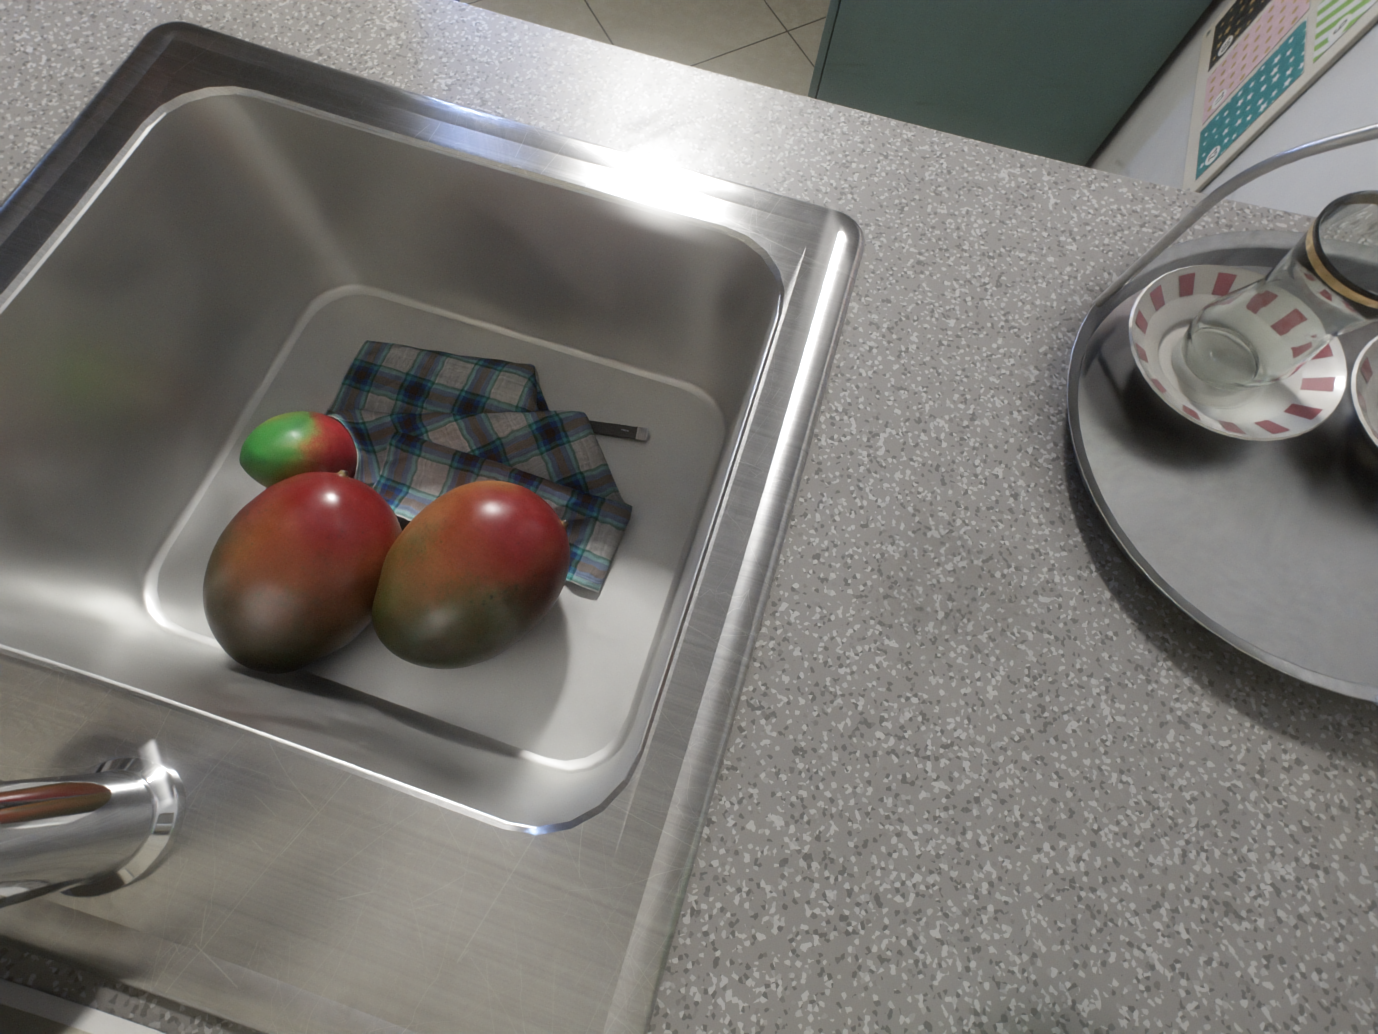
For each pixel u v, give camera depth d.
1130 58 1.192
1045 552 0.340
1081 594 0.333
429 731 0.443
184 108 0.427
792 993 0.273
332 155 0.452
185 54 0.434
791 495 0.343
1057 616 0.329
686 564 0.486
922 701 0.314
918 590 0.332
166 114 0.422
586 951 0.274
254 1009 0.265
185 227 0.453
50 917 0.274
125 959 0.270
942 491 0.350
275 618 0.408
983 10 1.191
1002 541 0.341
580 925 0.277
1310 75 0.813
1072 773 0.305
